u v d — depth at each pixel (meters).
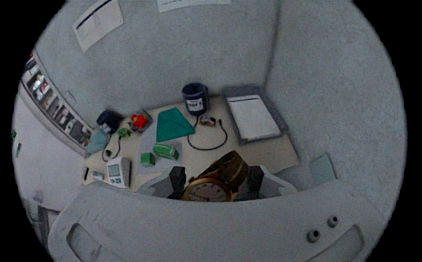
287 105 0.474
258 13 0.257
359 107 0.104
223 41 0.395
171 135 0.544
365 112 0.084
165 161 0.475
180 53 0.422
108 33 0.208
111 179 0.385
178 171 0.089
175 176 0.083
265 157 0.449
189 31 0.336
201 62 0.481
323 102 0.250
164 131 0.562
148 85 0.530
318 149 0.309
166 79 0.528
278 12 0.227
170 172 0.087
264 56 0.462
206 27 0.329
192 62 0.474
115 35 0.236
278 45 0.370
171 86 0.572
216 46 0.415
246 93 0.651
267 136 0.489
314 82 0.264
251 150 0.473
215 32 0.353
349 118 0.150
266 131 0.497
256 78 0.591
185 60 0.458
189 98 0.497
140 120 0.546
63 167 0.584
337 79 0.158
